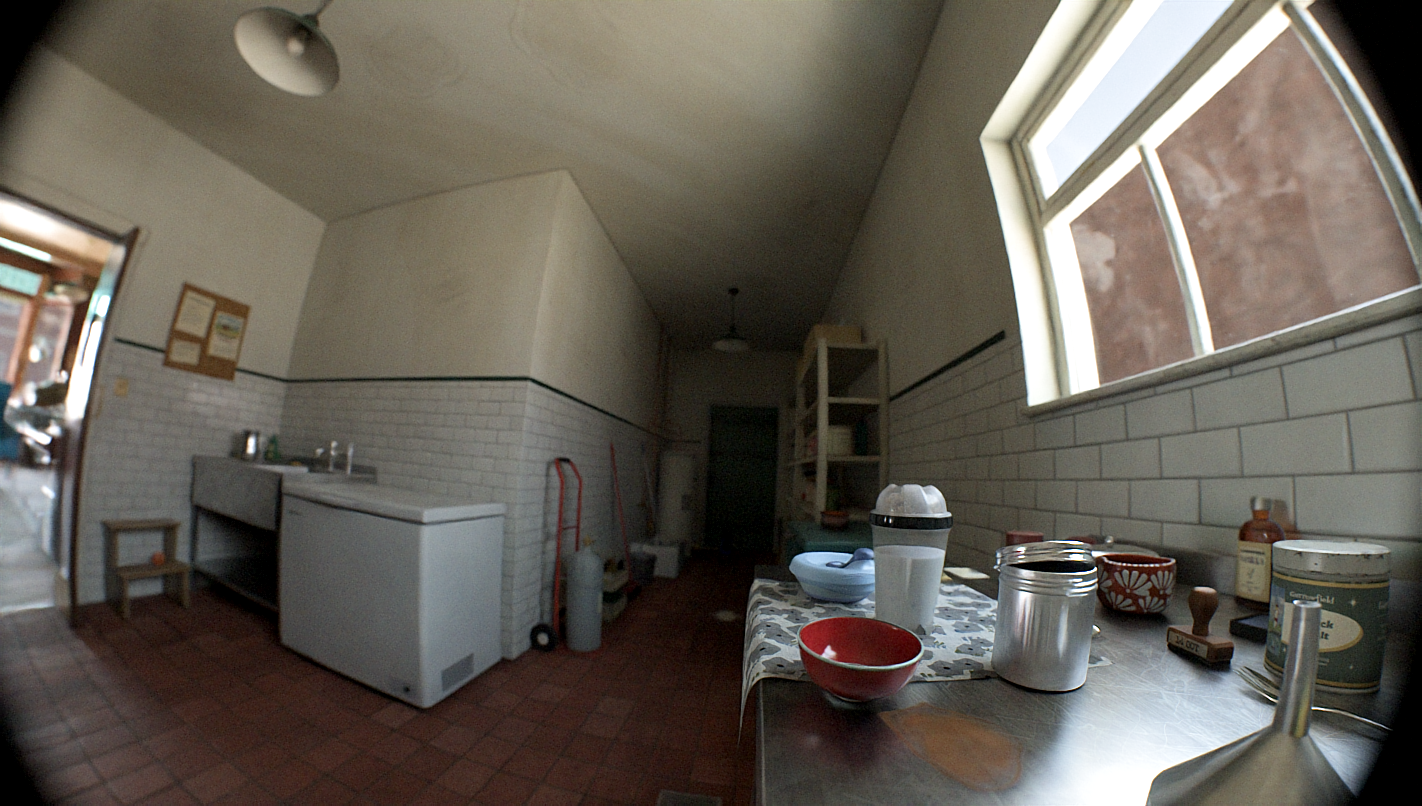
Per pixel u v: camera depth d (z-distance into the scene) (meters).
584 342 2.747
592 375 2.920
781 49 1.408
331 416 2.253
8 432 1.833
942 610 0.458
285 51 0.827
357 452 2.174
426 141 1.908
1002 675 0.268
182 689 0.872
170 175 1.366
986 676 0.276
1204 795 0.085
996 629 0.293
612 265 3.195
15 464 1.614
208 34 0.921
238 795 0.606
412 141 1.891
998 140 1.032
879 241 2.235
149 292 1.389
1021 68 0.767
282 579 1.421
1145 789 0.118
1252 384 0.339
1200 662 0.215
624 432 3.714
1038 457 0.867
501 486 1.992
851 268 2.974
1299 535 0.260
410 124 1.761
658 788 1.060
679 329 5.150
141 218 1.268
